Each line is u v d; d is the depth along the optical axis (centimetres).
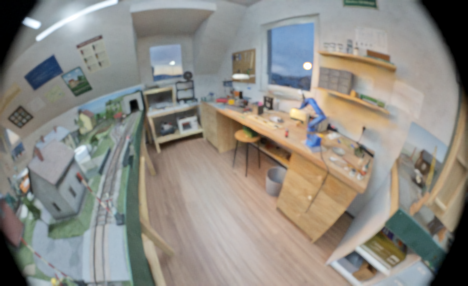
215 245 98.6
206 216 125.1
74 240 19.2
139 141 105.3
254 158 210.4
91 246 20.2
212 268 80.3
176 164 200.0
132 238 31.7
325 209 74.1
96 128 125.2
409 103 34.7
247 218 122.4
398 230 21.6
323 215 76.1
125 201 39.9
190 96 251.2
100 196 38.1
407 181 33.0
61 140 54.5
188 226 114.2
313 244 88.8
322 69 91.6
